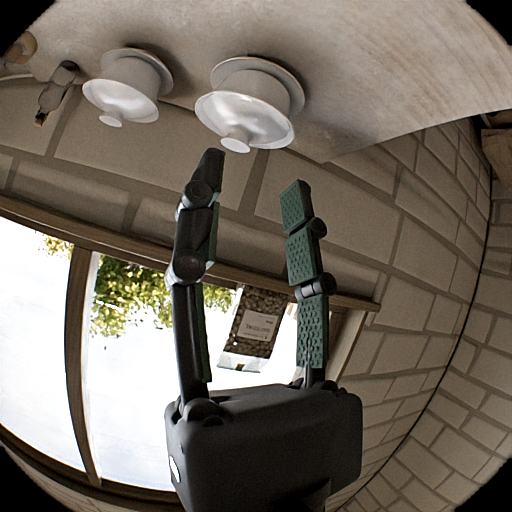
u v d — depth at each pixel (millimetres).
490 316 596
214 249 107
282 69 153
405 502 459
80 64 182
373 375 531
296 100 200
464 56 74
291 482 64
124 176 305
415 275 525
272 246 387
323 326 125
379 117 201
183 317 94
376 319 495
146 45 162
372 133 236
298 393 100
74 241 334
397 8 69
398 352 549
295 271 149
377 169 439
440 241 554
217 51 168
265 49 156
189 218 112
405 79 133
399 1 62
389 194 462
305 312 141
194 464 54
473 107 115
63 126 254
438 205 528
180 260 96
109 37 139
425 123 174
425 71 113
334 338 533
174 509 439
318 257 143
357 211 437
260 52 161
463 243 609
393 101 167
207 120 213
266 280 357
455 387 628
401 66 122
